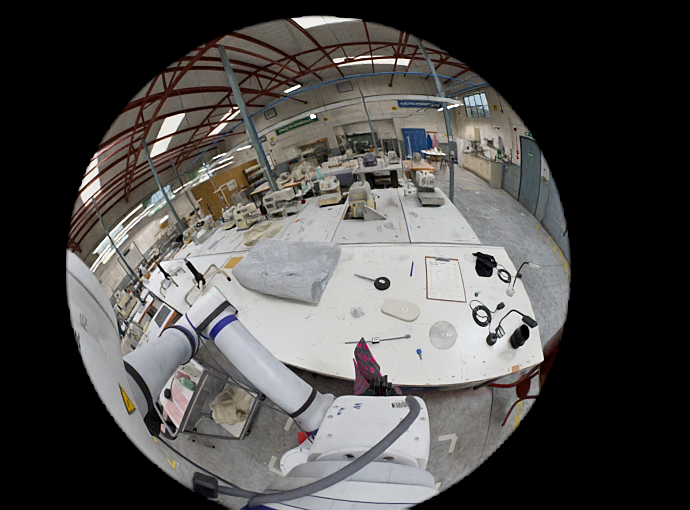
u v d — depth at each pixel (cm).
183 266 208.7
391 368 53.3
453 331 52.8
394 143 824.3
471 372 37.2
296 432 91.2
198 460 56.5
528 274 95.6
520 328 28.9
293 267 111.3
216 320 42.8
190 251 248.7
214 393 127.2
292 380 41.5
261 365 40.5
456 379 38.8
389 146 852.6
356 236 121.9
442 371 43.9
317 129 692.3
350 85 456.3
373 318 72.3
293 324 82.5
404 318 64.8
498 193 252.7
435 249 90.0
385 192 174.6
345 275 97.6
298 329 79.5
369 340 64.0
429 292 70.8
